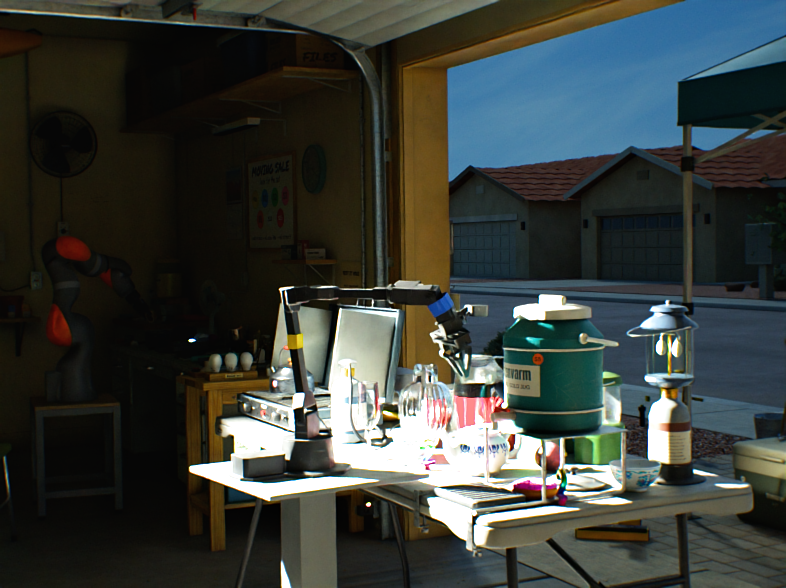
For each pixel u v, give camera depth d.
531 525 2.501
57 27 7.519
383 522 5.262
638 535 5.215
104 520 5.756
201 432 5.552
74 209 7.936
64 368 5.926
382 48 5.206
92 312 8.015
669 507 2.666
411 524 5.265
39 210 7.834
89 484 6.651
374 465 2.914
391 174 5.253
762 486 5.439
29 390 7.847
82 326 5.944
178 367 5.804
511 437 3.274
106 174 8.024
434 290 2.737
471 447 2.916
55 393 5.922
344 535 5.386
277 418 3.706
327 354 4.225
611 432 2.667
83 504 6.127
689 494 2.700
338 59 5.568
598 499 2.656
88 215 7.979
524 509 2.566
